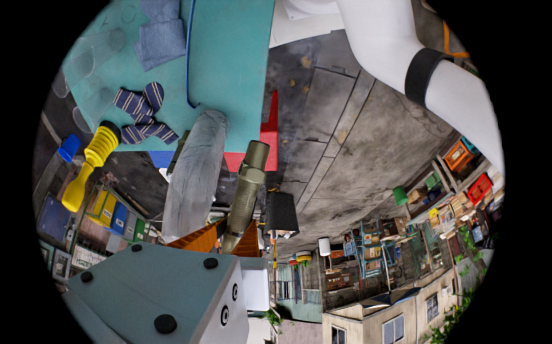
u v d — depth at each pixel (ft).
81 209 4.818
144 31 0.494
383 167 5.367
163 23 0.495
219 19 0.568
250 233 0.454
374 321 11.762
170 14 0.461
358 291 13.733
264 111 3.685
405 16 0.184
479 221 5.014
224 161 5.116
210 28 0.605
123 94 0.798
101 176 5.112
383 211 9.061
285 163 5.240
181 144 1.095
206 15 0.536
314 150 4.754
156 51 0.629
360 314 12.737
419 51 0.229
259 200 7.247
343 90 3.132
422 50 0.222
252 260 0.264
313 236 12.448
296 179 5.968
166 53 0.660
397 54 0.280
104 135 0.936
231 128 1.206
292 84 3.110
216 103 1.020
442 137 3.765
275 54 2.570
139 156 4.690
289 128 4.105
